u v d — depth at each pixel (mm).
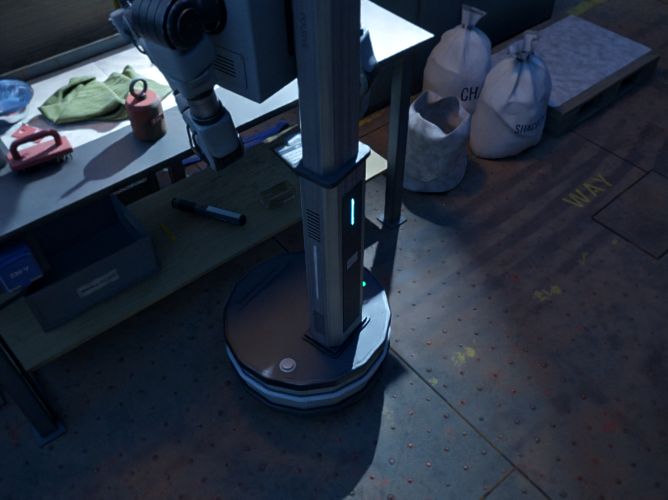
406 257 2463
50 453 1935
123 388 2086
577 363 2125
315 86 1231
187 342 2206
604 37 3306
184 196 2337
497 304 2300
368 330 1913
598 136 2968
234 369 2013
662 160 2841
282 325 1930
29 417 1866
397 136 2256
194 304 2320
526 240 2516
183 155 1681
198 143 1355
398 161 2346
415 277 2393
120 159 1596
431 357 2150
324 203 1429
